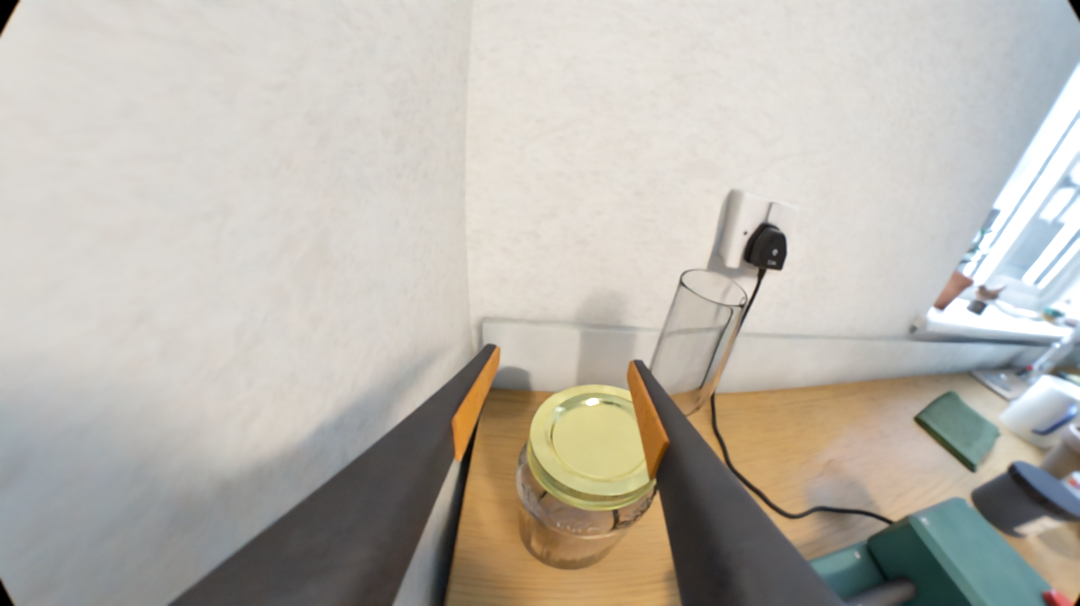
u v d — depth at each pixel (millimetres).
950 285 350
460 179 285
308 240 92
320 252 101
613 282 357
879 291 338
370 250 141
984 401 319
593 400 181
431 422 57
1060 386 212
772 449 312
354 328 132
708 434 344
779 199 289
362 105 106
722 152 272
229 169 51
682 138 269
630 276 353
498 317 386
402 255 181
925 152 218
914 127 206
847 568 148
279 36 52
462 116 256
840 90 207
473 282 363
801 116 234
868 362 379
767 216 272
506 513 260
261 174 63
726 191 293
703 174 287
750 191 290
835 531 200
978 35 134
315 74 72
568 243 336
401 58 125
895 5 145
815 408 363
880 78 188
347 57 84
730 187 290
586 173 296
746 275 343
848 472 258
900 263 308
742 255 300
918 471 232
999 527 144
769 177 278
